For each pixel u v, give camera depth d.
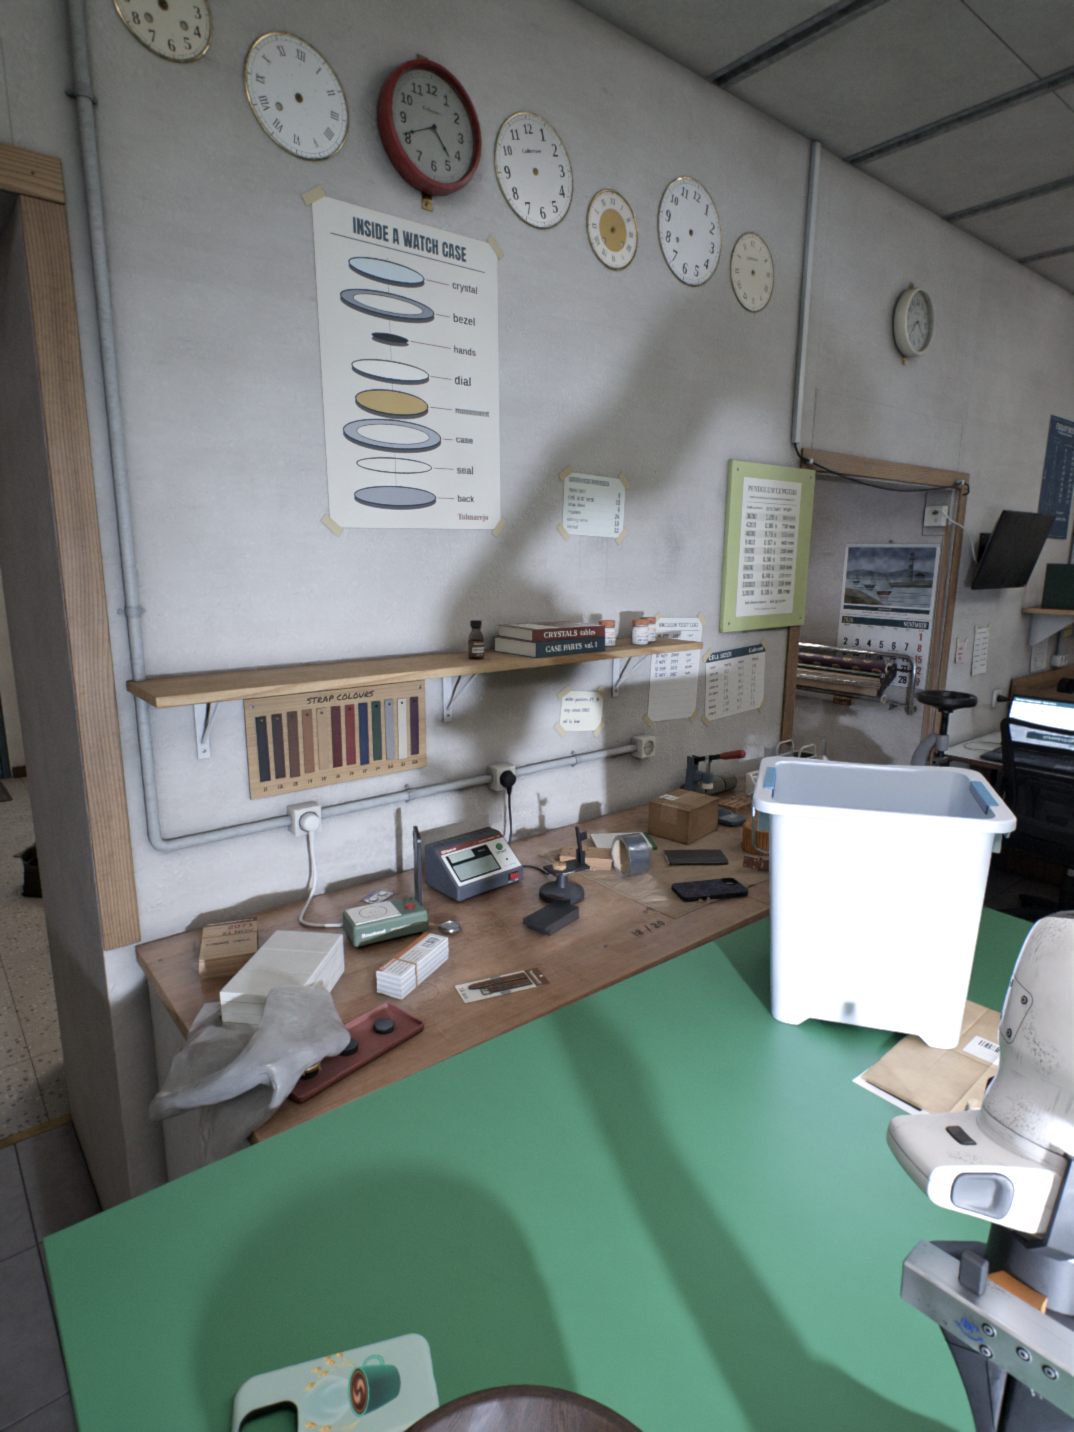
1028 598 3.879
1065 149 2.331
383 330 1.568
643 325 2.001
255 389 1.435
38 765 1.827
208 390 1.385
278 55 1.367
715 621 2.375
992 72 1.962
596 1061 1.067
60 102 1.191
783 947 1.131
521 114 1.684
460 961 1.407
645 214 1.947
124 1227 0.800
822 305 2.457
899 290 2.716
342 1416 0.617
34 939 3.264
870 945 1.090
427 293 1.615
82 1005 1.743
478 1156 0.898
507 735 1.938
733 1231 0.801
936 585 3.318
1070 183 2.545
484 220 1.671
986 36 1.826
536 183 1.734
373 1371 0.651
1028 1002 0.452
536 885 1.730
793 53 1.894
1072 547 4.110
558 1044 1.103
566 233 1.808
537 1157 0.897
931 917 1.055
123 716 1.384
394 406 1.609
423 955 1.344
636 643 1.969
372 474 1.603
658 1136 0.931
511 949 1.451
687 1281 0.746
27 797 5.118
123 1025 1.470
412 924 1.486
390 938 1.470
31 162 1.173
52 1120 2.232
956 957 1.057
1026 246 3.065
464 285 1.665
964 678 3.560
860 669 3.533
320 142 1.435
